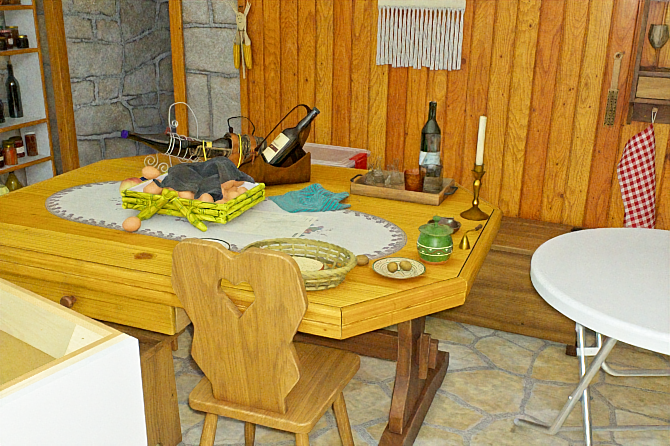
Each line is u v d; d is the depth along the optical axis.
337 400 2.026
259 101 3.570
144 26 4.658
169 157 2.643
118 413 1.228
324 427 2.440
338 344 2.335
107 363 1.184
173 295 1.757
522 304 2.943
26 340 1.407
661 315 1.698
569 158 3.055
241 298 1.682
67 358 1.165
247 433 2.229
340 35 3.291
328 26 3.301
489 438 2.397
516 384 2.717
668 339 1.603
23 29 3.893
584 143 3.004
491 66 3.068
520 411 2.550
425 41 3.129
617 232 2.251
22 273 1.923
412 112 3.265
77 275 1.855
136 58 4.629
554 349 2.979
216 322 1.683
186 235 2.043
